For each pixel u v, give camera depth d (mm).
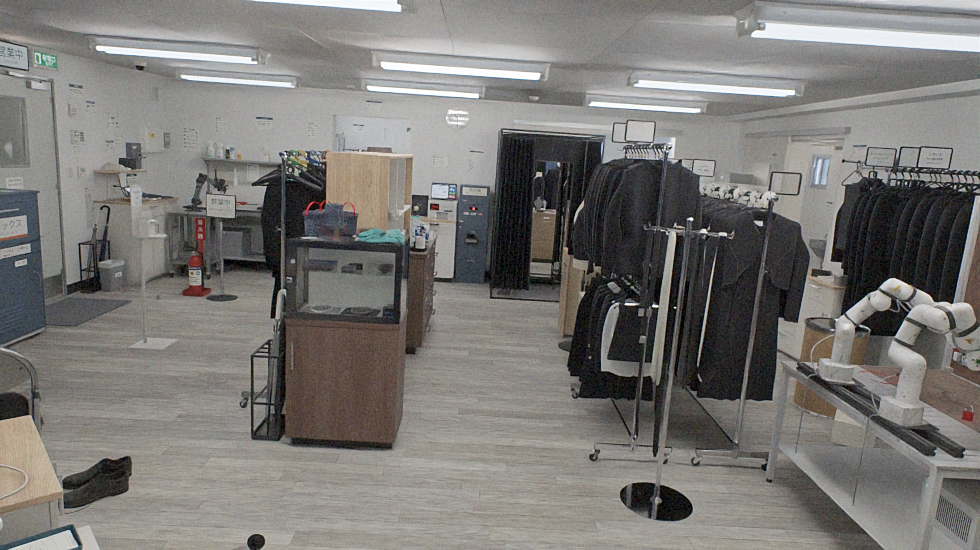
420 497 3183
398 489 3244
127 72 7367
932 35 2621
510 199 7449
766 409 4664
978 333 2531
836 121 6199
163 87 8201
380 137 12372
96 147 6862
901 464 3409
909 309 4275
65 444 3488
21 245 4949
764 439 4144
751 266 3564
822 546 3005
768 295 3615
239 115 8339
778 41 3342
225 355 5039
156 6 3533
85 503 2942
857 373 3349
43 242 5992
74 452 3409
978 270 3339
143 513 2908
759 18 2636
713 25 3059
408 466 3482
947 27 2637
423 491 3240
